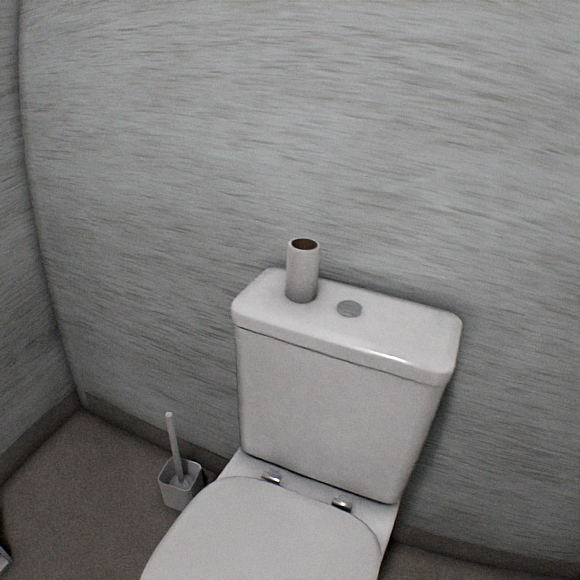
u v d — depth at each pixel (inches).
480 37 22.63
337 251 33.33
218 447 51.47
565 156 23.76
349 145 29.23
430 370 25.89
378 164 29.06
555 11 19.76
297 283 29.89
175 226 38.42
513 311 29.79
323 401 30.68
